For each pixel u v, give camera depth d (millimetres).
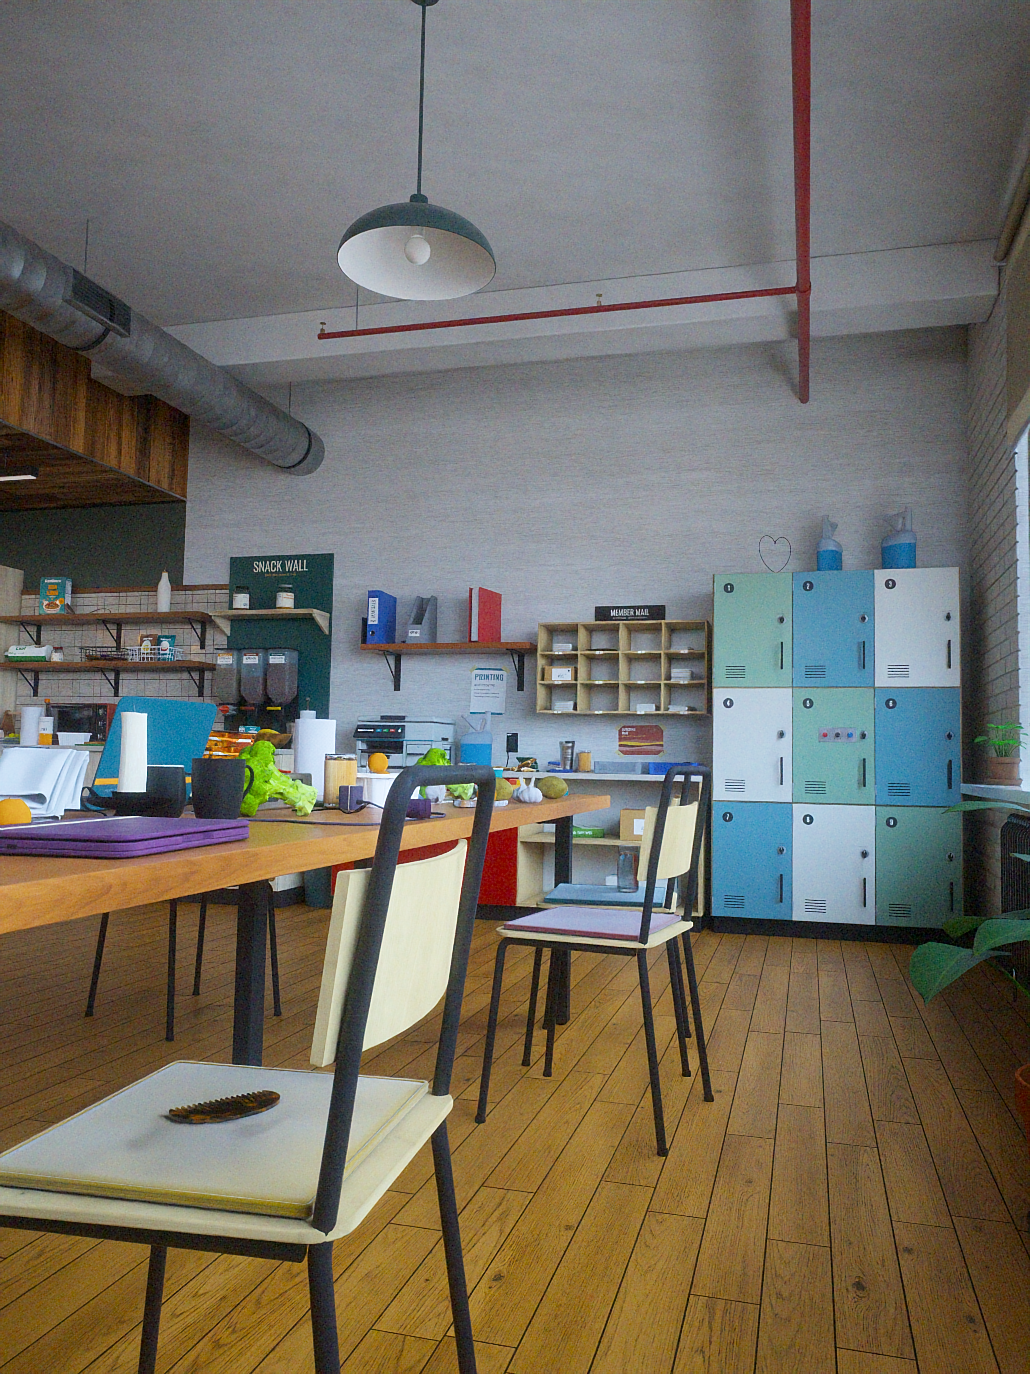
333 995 900
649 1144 2345
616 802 5919
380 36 3441
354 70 3614
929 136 3930
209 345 5709
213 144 4068
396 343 5411
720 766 5301
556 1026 3373
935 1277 1757
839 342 5806
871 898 5064
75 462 6009
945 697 5041
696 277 5015
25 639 7092
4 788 1559
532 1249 1831
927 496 5624
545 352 5416
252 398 5754
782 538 5811
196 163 4201
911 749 5065
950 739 4990
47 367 5600
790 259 4905
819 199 4381
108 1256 1777
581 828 5623
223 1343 1521
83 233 4785
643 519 6028
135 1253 1789
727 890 5247
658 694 5925
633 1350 1523
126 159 4182
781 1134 2425
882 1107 2630
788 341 5855
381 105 3805
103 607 6945
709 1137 2396
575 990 3909
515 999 3742
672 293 5040
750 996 3862
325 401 6629
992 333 4851
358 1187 986
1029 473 4288
